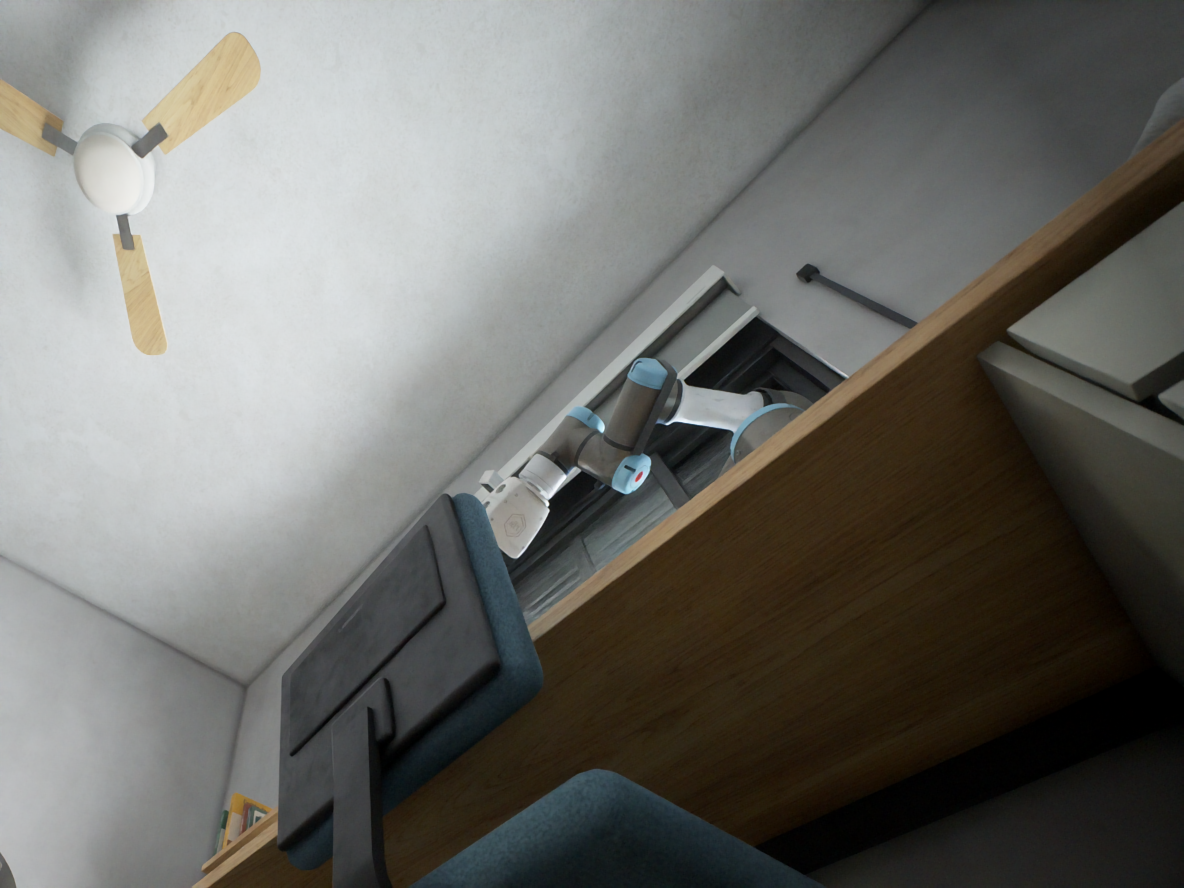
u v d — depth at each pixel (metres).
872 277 1.512
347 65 1.926
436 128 2.020
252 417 2.621
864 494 0.633
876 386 0.565
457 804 0.968
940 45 1.712
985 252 1.312
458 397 2.564
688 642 0.758
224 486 2.821
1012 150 1.379
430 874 0.609
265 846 1.045
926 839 0.931
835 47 1.894
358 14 1.855
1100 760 0.831
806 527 0.657
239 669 3.532
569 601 0.742
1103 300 0.470
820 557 0.680
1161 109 0.480
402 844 1.039
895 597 0.714
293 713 0.882
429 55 1.910
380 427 2.645
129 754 2.879
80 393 2.562
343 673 0.805
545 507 1.104
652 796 0.515
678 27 1.868
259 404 2.587
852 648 0.762
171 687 3.262
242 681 3.592
